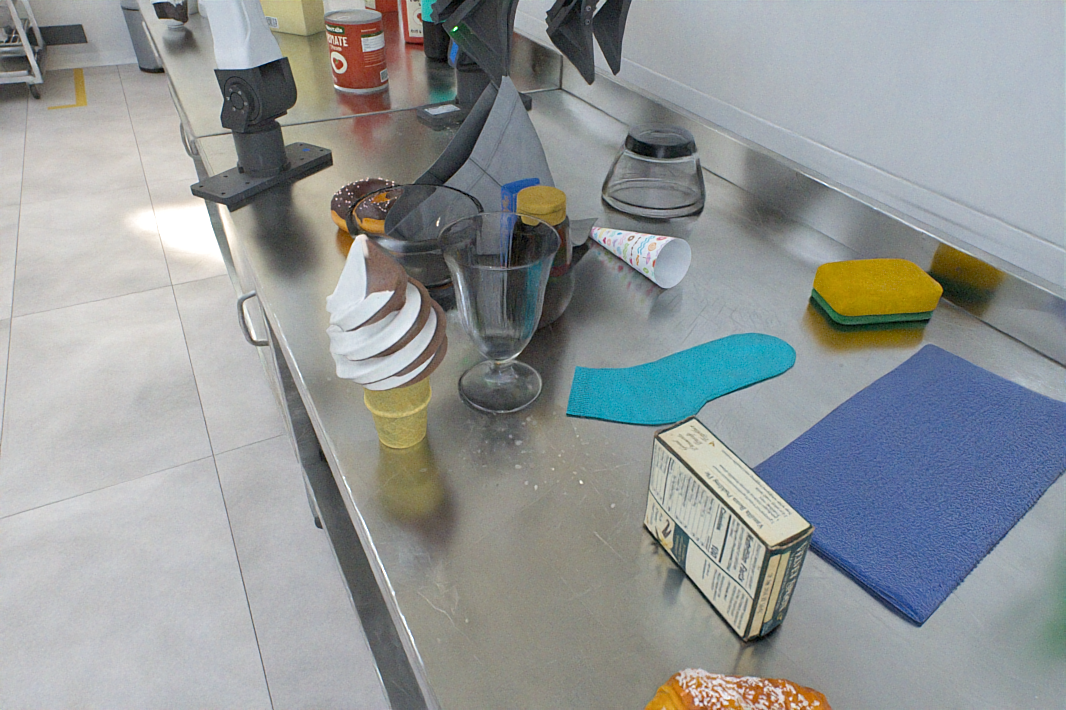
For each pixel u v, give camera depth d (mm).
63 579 1500
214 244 2665
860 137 890
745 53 1020
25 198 2936
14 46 4208
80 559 1540
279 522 1628
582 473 562
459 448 581
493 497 540
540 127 1193
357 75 1306
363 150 1094
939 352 692
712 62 1082
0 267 2498
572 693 420
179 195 2995
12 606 1449
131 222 2791
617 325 728
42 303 2325
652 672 432
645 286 790
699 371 666
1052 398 648
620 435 597
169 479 1727
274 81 921
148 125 3642
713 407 628
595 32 967
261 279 786
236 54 882
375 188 896
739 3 1006
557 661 436
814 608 470
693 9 1089
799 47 936
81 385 2001
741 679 389
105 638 1396
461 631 451
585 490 547
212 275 2487
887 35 825
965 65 758
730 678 389
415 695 1109
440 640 446
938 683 431
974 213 790
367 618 1212
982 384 654
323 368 662
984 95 749
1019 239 755
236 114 921
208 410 1927
